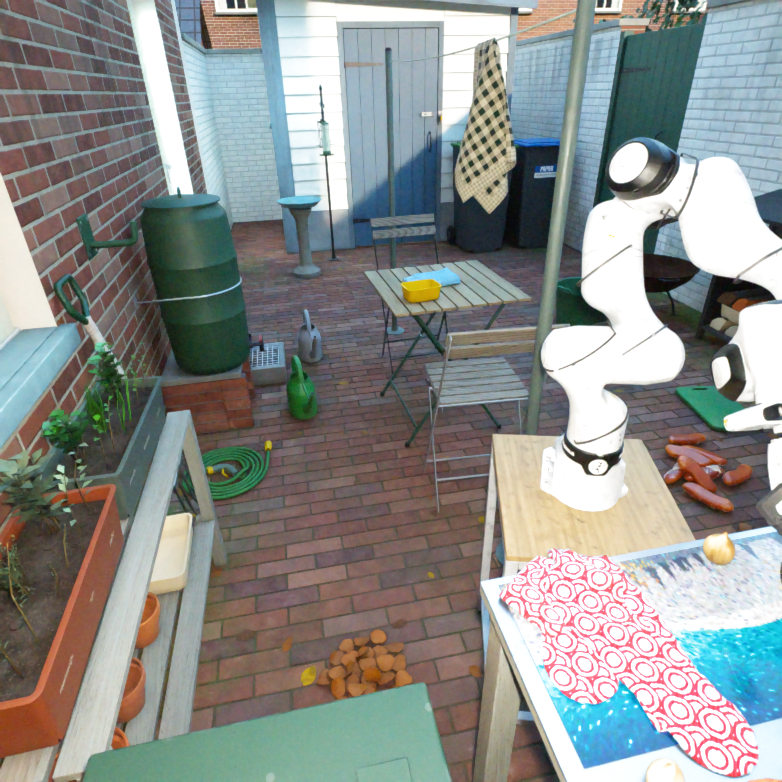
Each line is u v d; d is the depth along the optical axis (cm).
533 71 582.7
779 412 67.4
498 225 528.0
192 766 59.5
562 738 56.6
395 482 226.1
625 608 69.2
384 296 227.1
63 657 79.5
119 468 113.2
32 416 128.5
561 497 112.9
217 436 260.1
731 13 330.1
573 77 114.4
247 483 225.5
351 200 540.9
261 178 678.2
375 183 538.2
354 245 564.0
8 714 70.8
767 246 80.9
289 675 152.3
